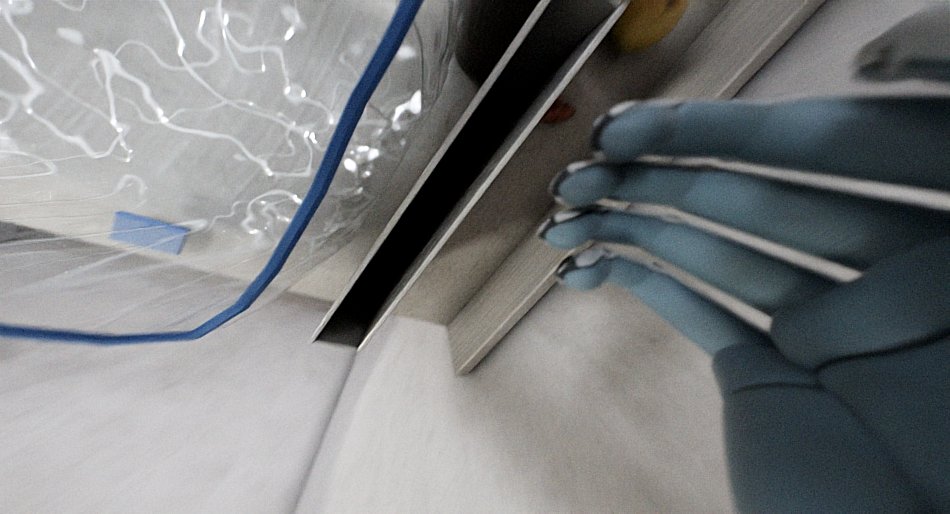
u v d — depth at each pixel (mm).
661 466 112
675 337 136
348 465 407
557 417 164
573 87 250
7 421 455
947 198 91
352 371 843
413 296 321
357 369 793
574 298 212
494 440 196
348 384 775
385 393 458
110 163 204
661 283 70
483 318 281
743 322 57
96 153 199
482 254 315
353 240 273
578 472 137
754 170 152
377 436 379
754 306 57
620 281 73
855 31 150
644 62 254
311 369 829
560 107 243
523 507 150
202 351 730
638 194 68
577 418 154
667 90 241
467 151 242
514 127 152
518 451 173
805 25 180
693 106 50
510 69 184
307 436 639
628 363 148
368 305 217
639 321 156
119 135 197
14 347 558
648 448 119
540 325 227
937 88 109
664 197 68
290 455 587
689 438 110
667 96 236
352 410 572
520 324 251
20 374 521
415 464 261
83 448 463
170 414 564
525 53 161
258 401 667
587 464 136
